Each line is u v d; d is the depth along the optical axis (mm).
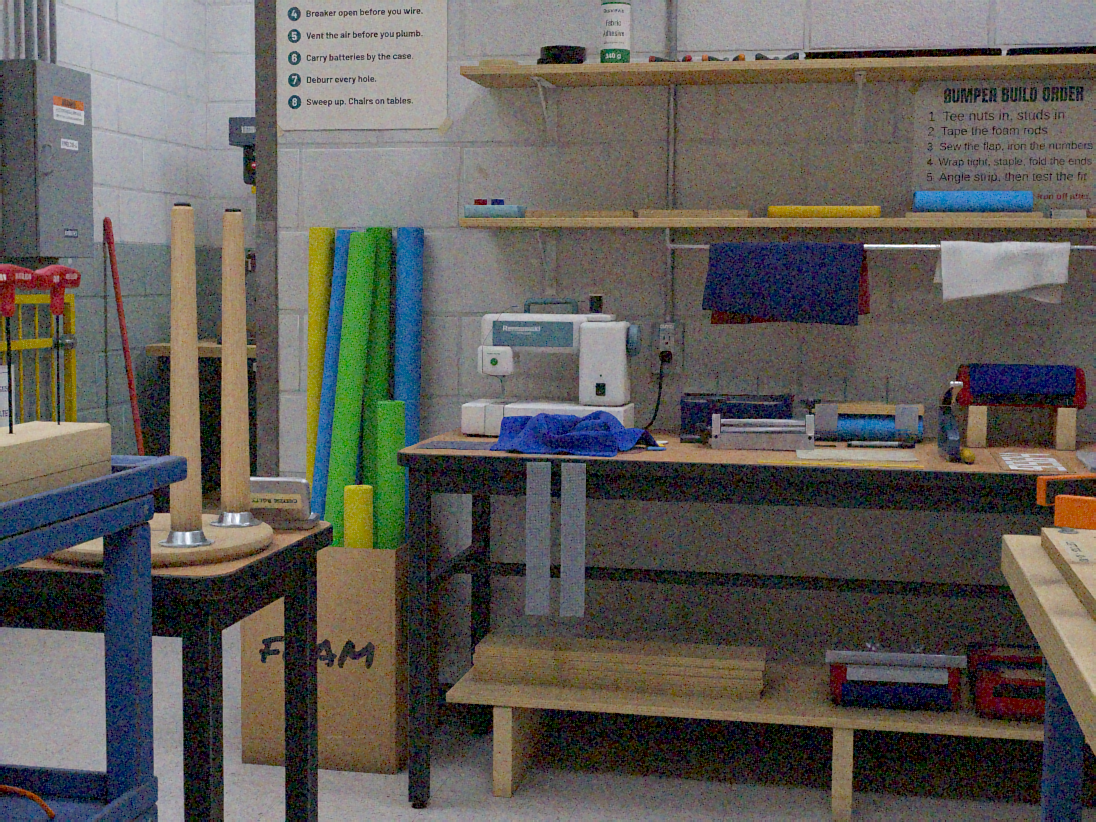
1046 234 3403
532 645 3348
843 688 3139
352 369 3555
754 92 3500
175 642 4581
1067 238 3393
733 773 3417
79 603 1883
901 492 2928
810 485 2961
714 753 3559
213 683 1858
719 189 3534
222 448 2038
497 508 3703
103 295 5601
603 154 3581
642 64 3296
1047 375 3220
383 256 3644
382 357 3649
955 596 3184
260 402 3792
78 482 1561
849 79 3400
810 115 3480
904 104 3437
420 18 3636
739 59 3302
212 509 5920
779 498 2975
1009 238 3417
